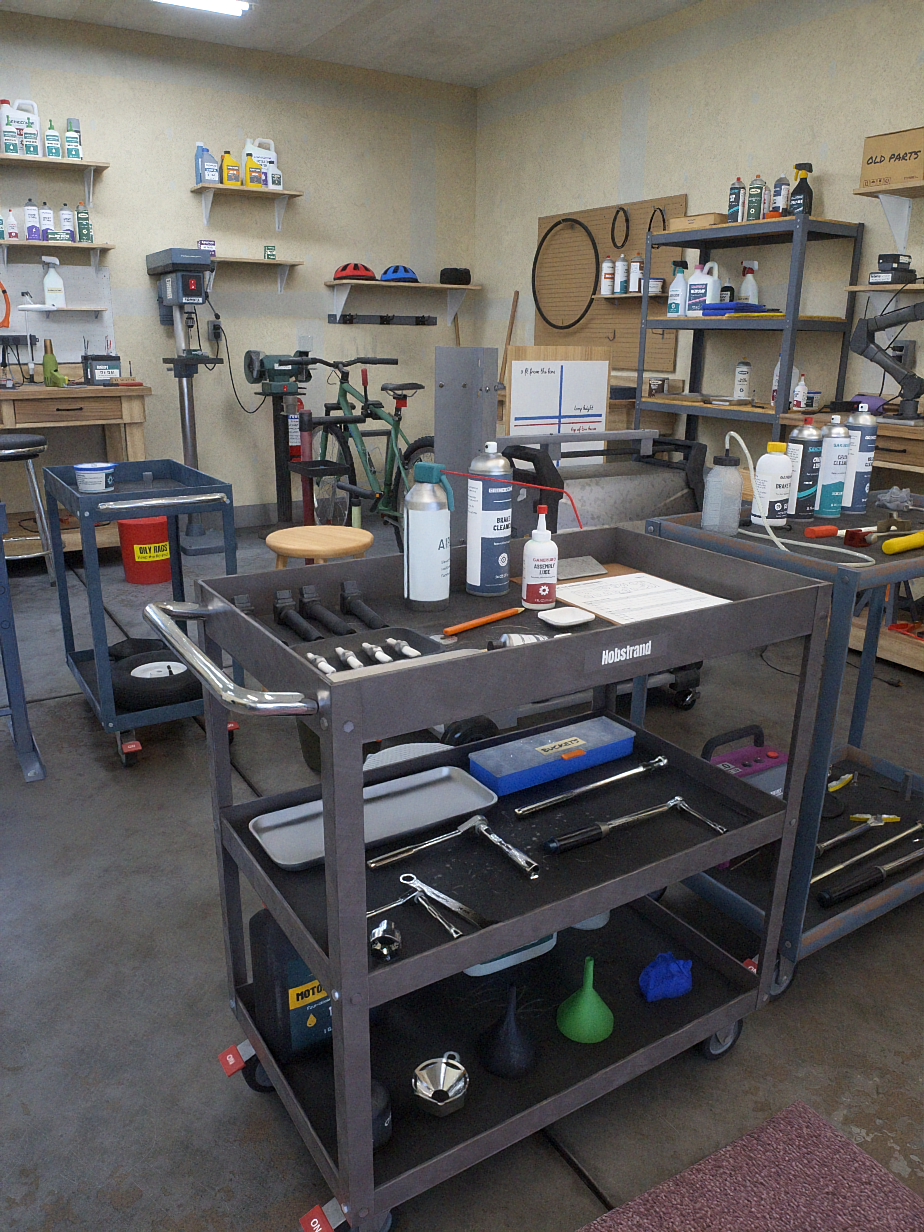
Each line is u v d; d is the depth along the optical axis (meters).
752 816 1.384
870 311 3.685
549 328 5.443
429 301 5.943
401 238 5.719
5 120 4.314
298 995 1.274
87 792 2.367
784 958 1.603
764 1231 1.195
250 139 4.986
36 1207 1.217
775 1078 1.463
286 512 5.377
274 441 5.266
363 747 2.484
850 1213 1.219
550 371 3.986
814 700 1.283
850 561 1.480
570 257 5.181
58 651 3.419
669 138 4.444
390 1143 1.182
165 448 5.288
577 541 1.544
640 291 4.660
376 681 0.875
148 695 2.496
